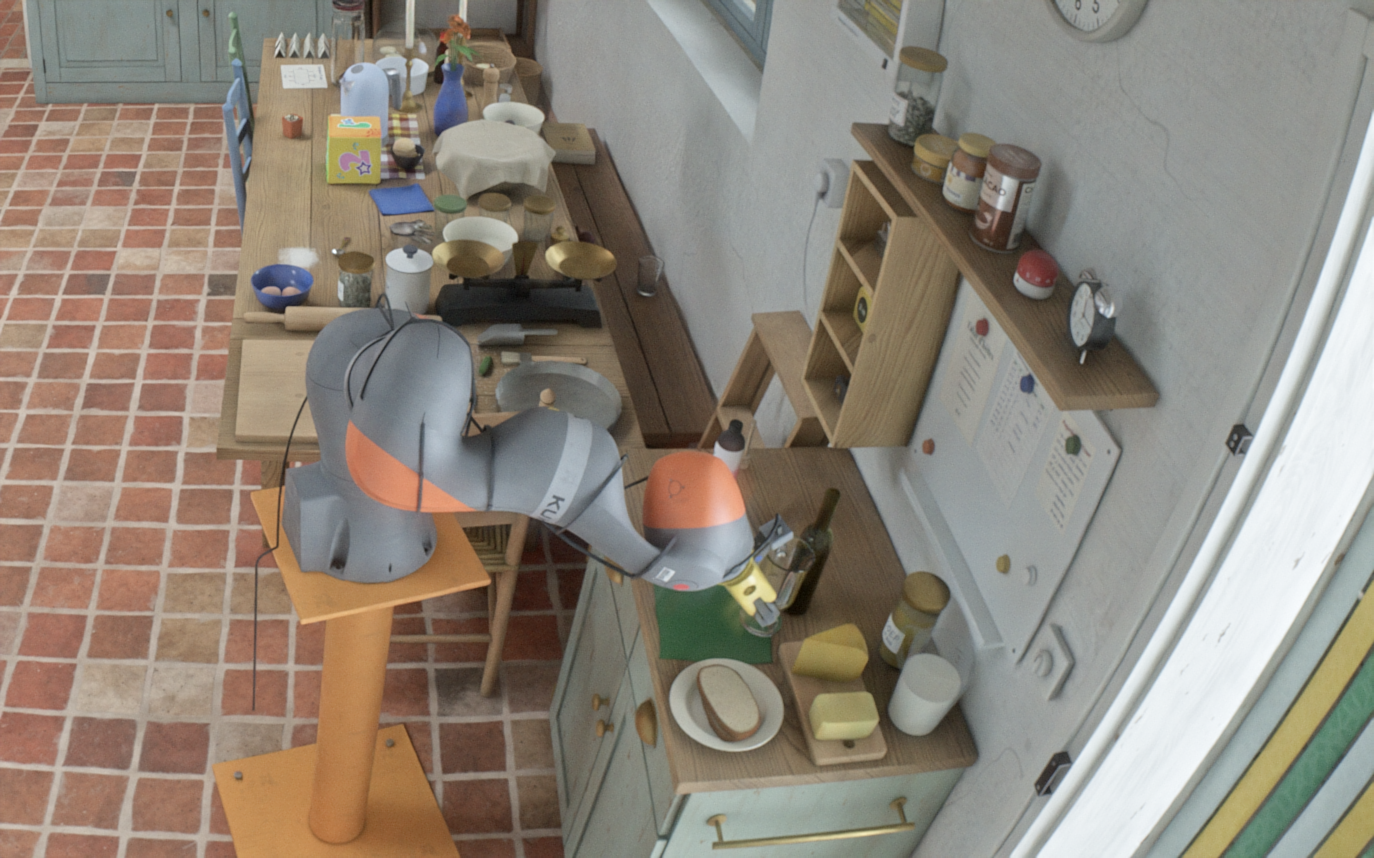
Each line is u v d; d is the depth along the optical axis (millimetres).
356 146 3444
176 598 3190
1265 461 955
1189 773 1214
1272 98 927
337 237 3251
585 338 2757
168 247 4812
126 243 4861
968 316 1680
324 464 1977
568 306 2778
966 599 1548
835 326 1967
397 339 1475
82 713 2870
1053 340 1270
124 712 2863
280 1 5694
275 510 2160
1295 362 892
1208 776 1196
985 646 1476
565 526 1421
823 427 1976
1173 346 1132
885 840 1622
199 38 5847
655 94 3740
